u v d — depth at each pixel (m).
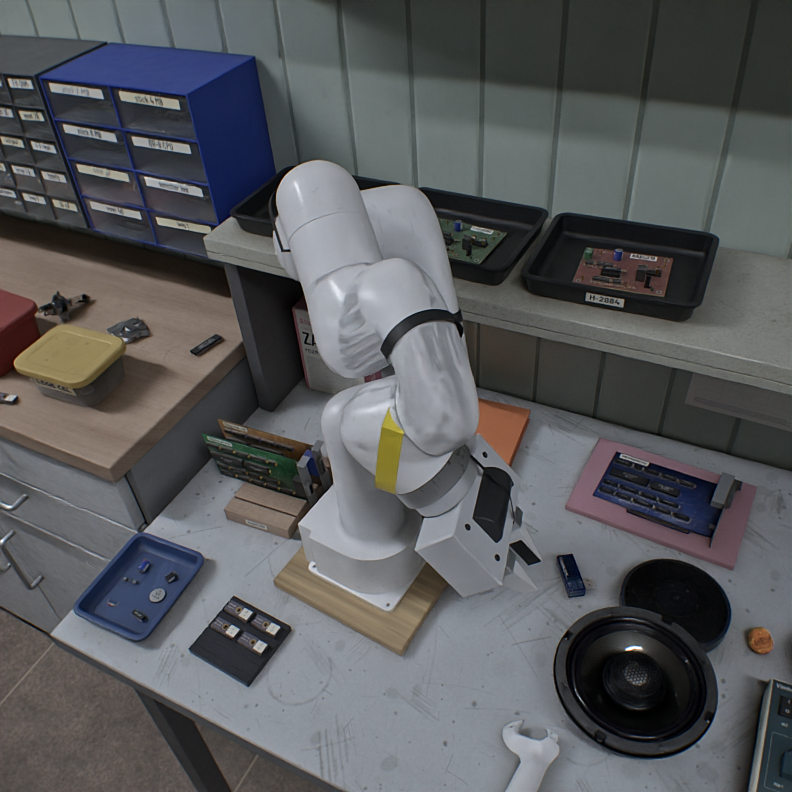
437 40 0.925
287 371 1.241
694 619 0.865
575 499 1.042
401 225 0.764
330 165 0.673
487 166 0.997
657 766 0.779
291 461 0.990
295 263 0.678
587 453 1.120
